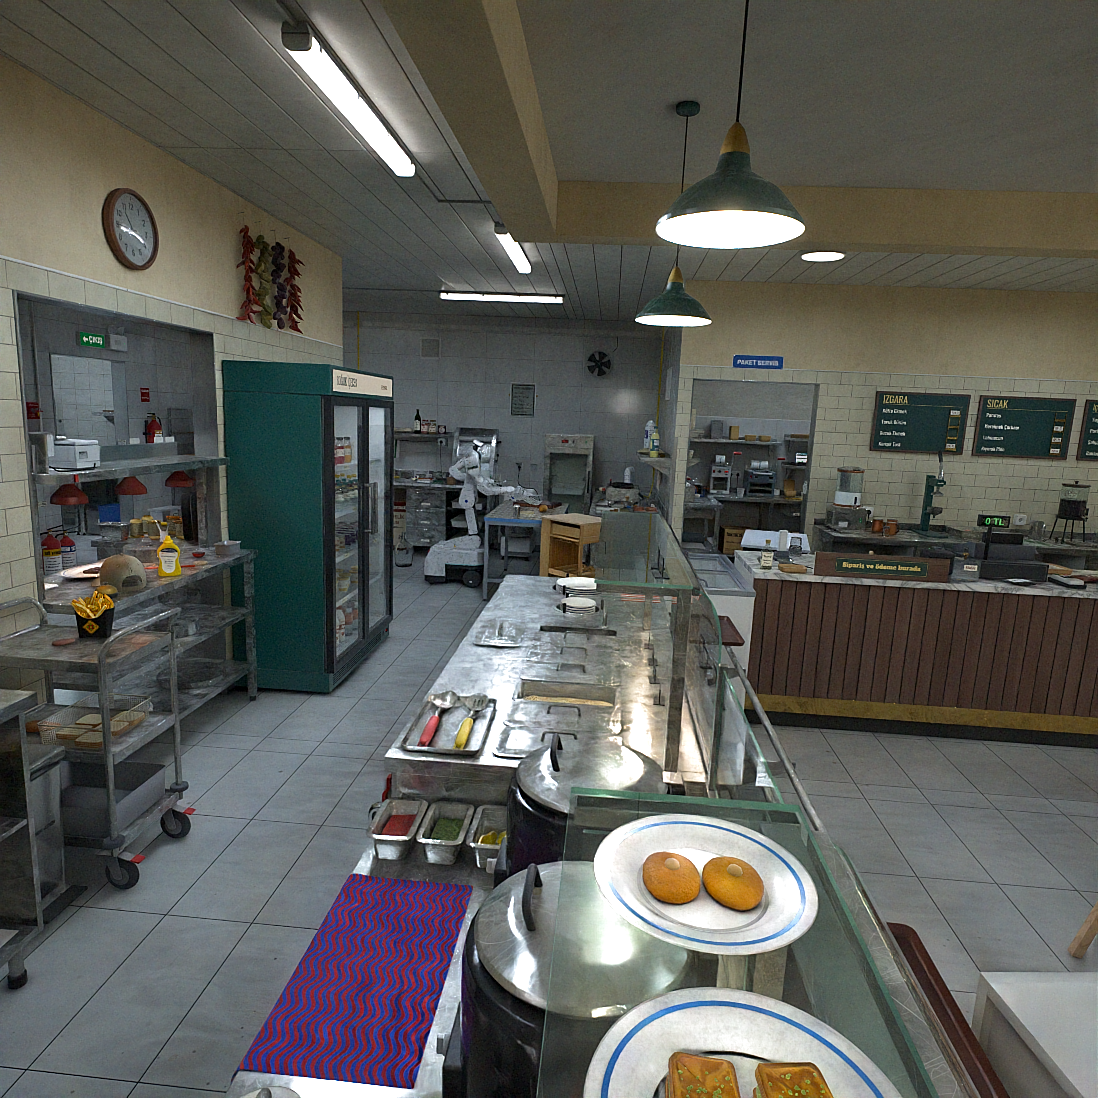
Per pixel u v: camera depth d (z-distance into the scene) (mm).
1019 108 2627
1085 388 5966
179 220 3647
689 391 6218
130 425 7871
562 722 1979
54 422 6795
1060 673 4050
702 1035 422
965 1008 2226
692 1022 426
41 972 2204
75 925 2405
